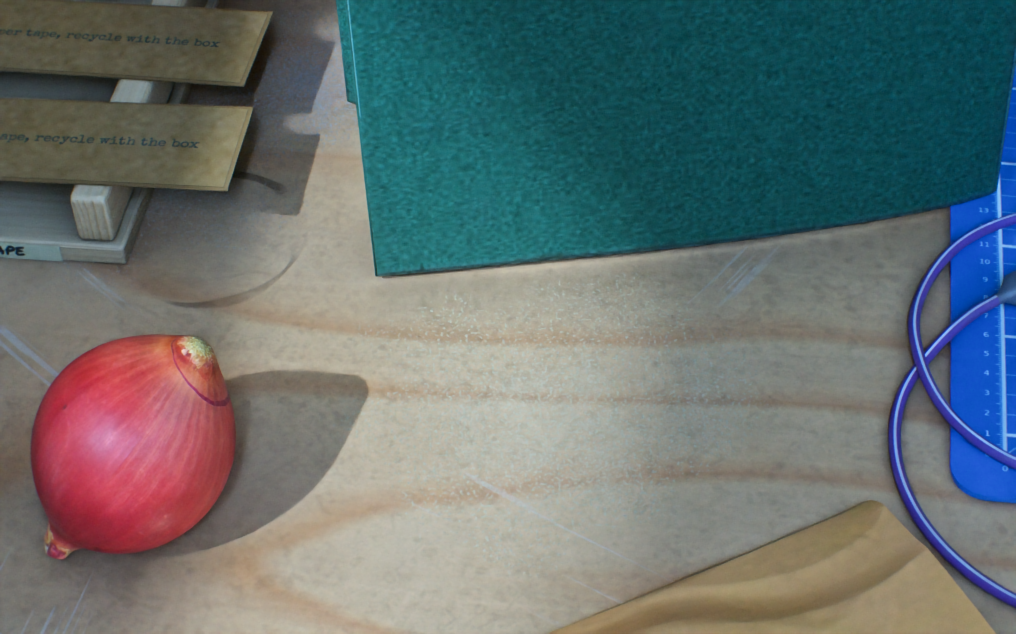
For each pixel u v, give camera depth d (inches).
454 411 29.83
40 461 26.76
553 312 31.17
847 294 31.26
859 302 31.13
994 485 28.41
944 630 25.76
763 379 30.09
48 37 34.11
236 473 29.11
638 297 31.34
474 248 31.43
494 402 29.92
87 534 26.85
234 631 27.18
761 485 28.69
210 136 32.15
